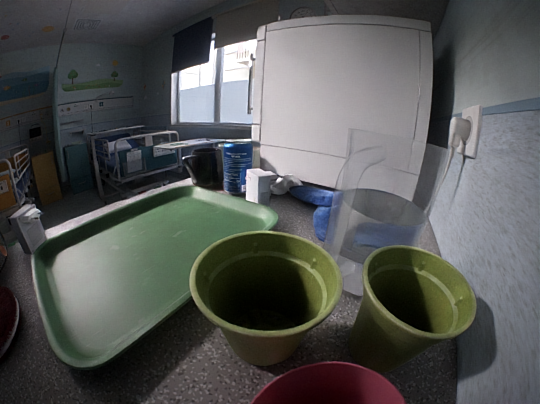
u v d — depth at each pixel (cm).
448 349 11.0
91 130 278.6
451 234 24.2
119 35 219.1
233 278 15.7
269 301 17.7
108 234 26.4
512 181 10.2
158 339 13.6
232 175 42.5
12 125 133.5
